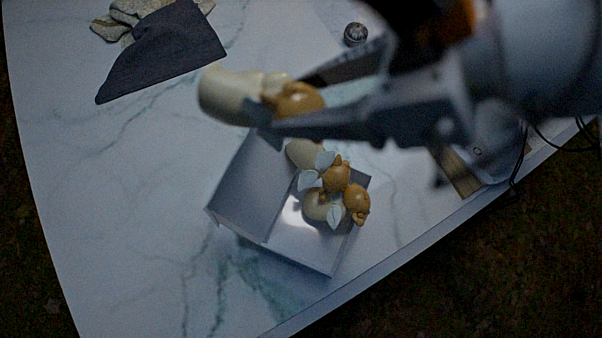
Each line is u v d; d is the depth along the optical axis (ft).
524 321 4.546
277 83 0.985
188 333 1.880
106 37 2.474
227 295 1.972
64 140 2.227
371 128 0.659
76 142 2.228
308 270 2.057
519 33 0.426
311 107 0.921
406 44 0.562
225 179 1.619
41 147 2.196
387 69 0.614
